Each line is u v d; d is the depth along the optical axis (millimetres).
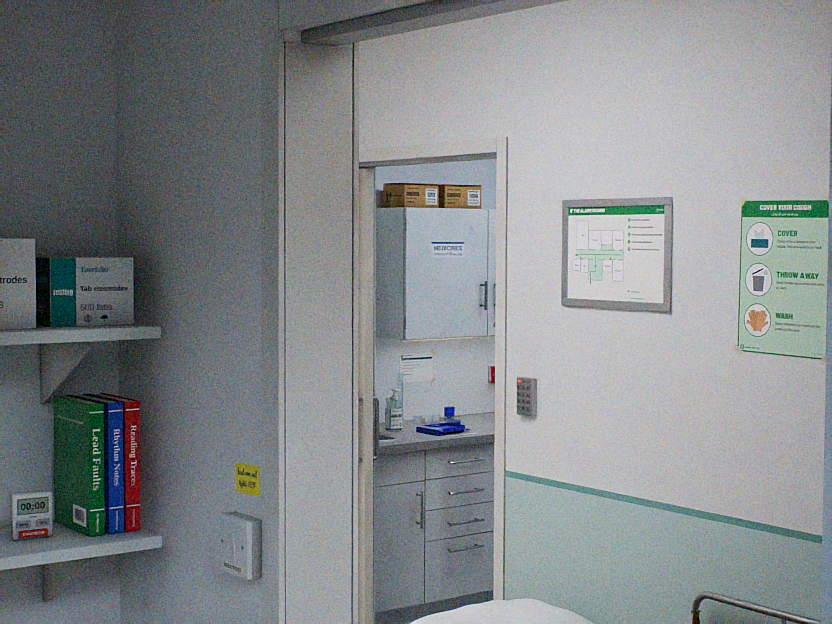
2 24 2253
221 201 2094
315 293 1989
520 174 4537
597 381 4277
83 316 2186
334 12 1817
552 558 4464
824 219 3587
